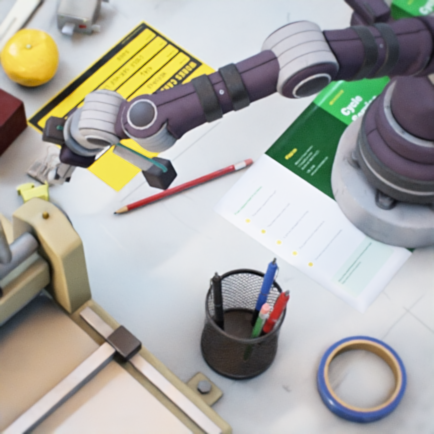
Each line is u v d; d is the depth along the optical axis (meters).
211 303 1.321
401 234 1.344
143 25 1.517
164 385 1.214
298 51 1.064
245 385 1.273
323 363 1.271
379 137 1.296
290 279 1.341
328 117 1.458
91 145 1.145
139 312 1.311
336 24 1.536
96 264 1.338
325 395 1.253
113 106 1.093
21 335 1.238
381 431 1.253
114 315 1.307
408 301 1.335
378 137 1.297
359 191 1.350
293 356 1.293
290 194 1.399
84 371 1.204
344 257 1.359
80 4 1.492
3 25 1.495
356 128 1.394
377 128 1.301
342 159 1.371
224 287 1.332
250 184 1.403
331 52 1.080
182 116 1.071
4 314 1.194
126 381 1.218
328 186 1.407
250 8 1.541
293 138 1.440
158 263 1.343
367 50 1.099
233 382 1.274
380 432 1.253
